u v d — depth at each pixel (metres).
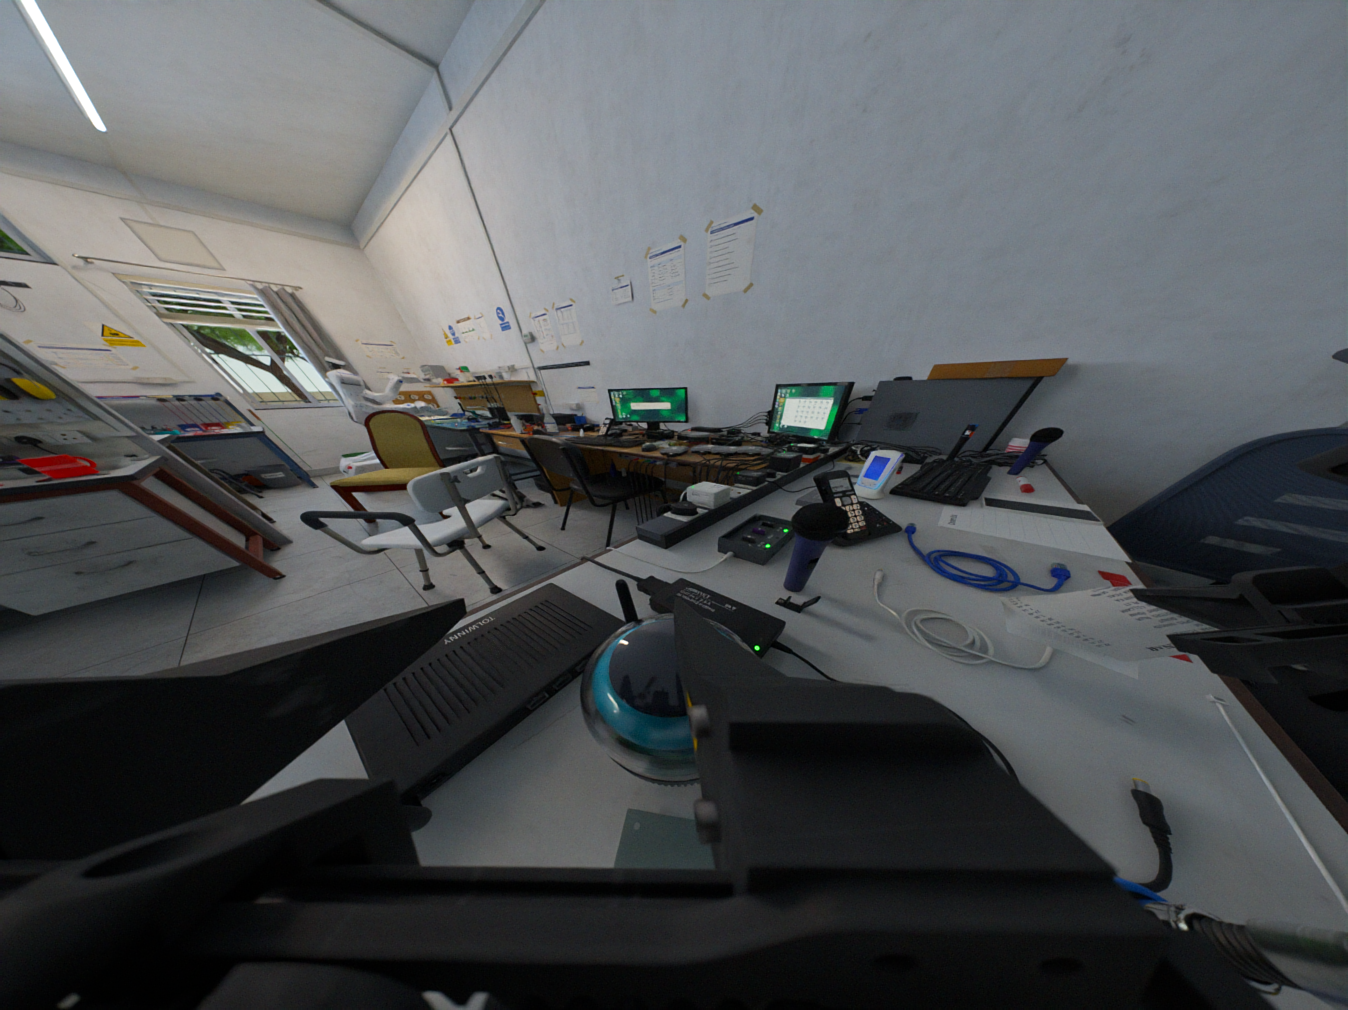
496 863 0.159
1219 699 0.230
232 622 1.130
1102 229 0.706
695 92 0.956
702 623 0.085
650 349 1.616
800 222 0.992
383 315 3.043
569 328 1.864
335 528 1.917
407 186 1.936
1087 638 0.207
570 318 1.811
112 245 2.036
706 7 0.846
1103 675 0.253
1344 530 0.529
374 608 1.188
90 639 1.064
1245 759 0.195
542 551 1.586
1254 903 0.142
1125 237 0.695
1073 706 0.229
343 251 2.702
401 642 0.091
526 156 1.388
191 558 1.176
